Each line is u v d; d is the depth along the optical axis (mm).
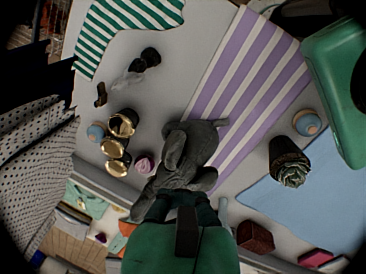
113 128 534
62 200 980
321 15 518
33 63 325
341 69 243
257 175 616
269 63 422
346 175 545
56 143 278
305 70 409
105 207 874
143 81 509
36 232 391
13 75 287
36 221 370
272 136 527
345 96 262
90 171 718
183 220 118
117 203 749
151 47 445
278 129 512
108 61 495
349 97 261
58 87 338
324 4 467
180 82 491
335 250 784
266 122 503
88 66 508
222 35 412
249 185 647
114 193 709
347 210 627
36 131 215
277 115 487
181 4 389
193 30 417
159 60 457
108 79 525
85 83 545
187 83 489
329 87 266
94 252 3884
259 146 553
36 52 329
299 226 719
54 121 246
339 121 292
